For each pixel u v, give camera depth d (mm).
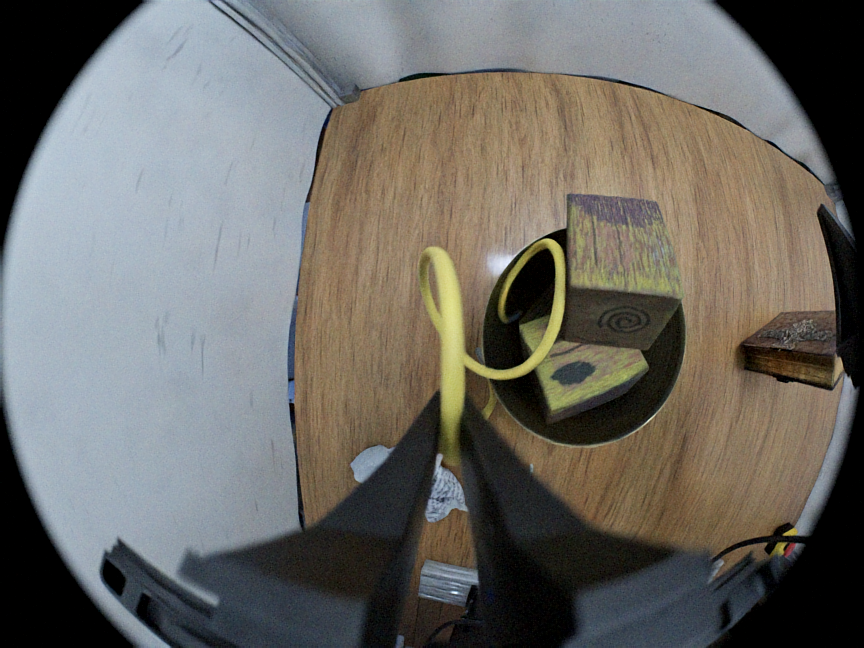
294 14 195
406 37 280
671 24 110
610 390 168
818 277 151
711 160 238
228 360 324
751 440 225
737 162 217
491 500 53
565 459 326
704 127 232
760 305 226
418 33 268
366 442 406
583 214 146
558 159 318
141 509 157
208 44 149
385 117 387
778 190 182
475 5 202
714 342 260
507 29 240
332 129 417
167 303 222
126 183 140
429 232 371
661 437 285
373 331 397
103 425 139
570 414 203
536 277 293
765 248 214
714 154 234
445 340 84
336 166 413
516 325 327
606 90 284
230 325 321
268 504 376
